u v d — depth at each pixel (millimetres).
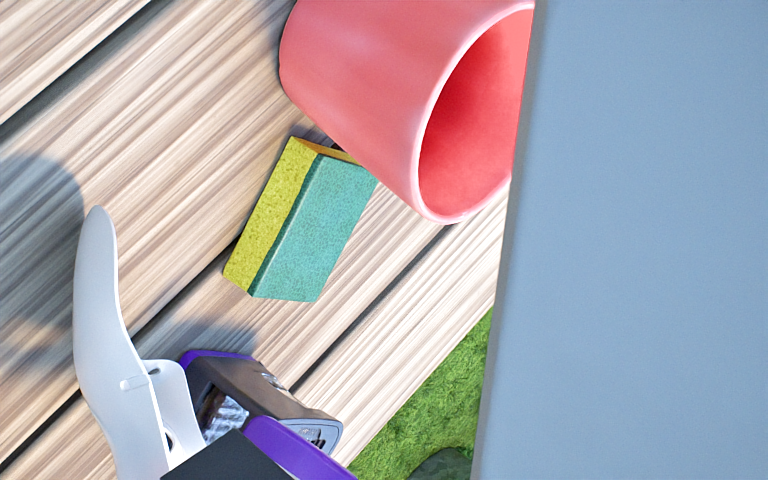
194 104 479
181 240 519
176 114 474
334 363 692
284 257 548
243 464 116
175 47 454
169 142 479
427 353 791
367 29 463
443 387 2833
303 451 508
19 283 454
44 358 488
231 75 488
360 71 462
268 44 496
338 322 672
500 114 532
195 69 469
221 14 464
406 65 446
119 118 450
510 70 524
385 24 459
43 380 495
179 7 445
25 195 432
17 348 472
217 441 118
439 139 537
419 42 446
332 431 581
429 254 719
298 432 556
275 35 497
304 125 547
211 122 494
